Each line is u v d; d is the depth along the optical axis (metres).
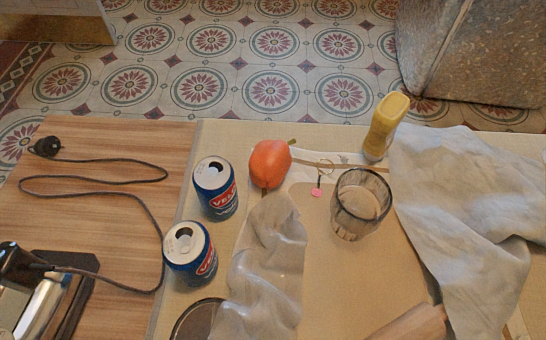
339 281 0.504
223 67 1.979
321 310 0.481
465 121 1.699
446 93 1.716
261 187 0.580
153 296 0.508
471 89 1.666
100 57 2.054
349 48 2.068
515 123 1.686
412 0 1.763
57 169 0.650
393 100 0.550
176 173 0.641
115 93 1.862
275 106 1.783
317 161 0.640
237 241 0.547
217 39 2.143
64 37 2.090
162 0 2.435
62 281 0.469
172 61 2.021
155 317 0.485
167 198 0.609
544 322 0.473
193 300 0.495
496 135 0.672
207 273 0.474
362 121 1.710
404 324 0.437
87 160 0.656
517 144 0.658
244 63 1.998
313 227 0.557
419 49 1.636
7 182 0.635
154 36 2.174
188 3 2.405
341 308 0.482
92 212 0.594
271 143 0.586
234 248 0.540
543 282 0.504
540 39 1.396
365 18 2.259
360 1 2.386
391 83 1.875
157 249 0.552
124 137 0.696
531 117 1.708
